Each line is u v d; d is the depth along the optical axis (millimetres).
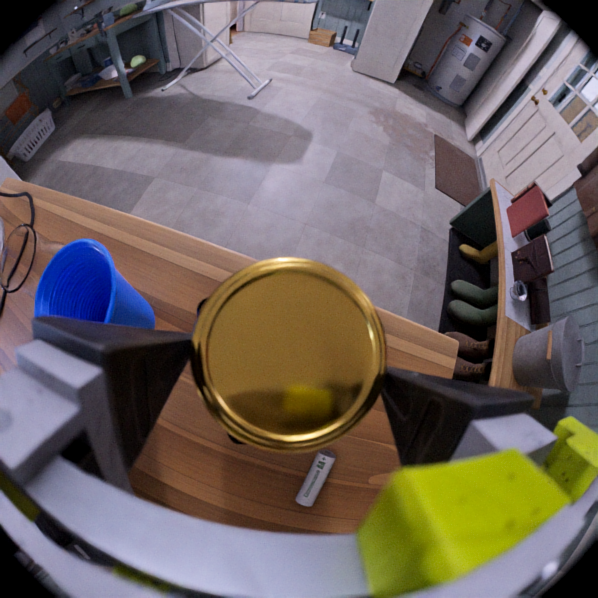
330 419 72
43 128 1039
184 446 159
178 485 148
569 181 625
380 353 79
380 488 167
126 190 1124
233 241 1124
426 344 205
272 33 1947
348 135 1424
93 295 144
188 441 161
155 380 57
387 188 1336
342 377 76
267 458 166
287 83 1543
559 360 434
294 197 1228
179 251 197
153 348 55
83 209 194
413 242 1260
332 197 1259
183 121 1304
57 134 1194
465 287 1152
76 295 127
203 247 201
